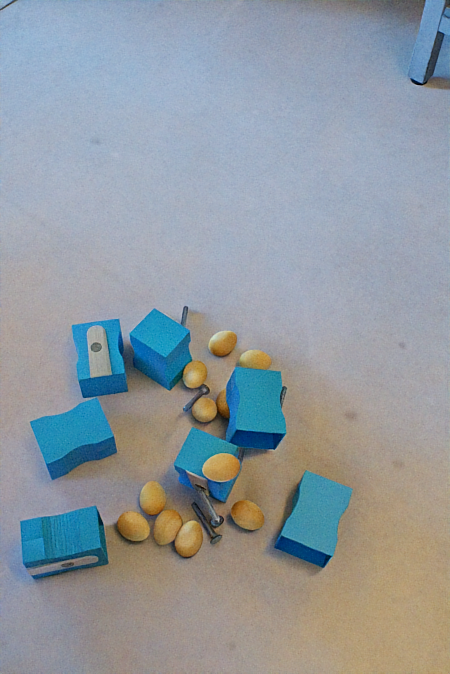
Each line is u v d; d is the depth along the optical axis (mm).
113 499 1368
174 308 1583
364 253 1665
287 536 1262
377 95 1926
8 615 1263
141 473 1394
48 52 1991
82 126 1854
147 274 1627
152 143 1828
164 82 1939
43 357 1518
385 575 1307
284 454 1418
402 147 1833
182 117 1875
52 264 1637
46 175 1769
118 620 1262
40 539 1246
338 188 1762
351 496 1378
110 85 1930
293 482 1390
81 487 1379
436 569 1313
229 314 1578
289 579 1300
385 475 1400
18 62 1969
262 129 1858
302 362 1521
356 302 1598
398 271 1642
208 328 1559
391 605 1281
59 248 1660
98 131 1846
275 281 1623
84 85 1929
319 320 1573
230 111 1889
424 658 1240
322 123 1872
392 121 1879
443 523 1355
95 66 1966
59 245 1664
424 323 1573
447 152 1827
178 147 1822
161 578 1298
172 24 2058
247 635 1253
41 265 1635
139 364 1482
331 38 2037
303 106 1902
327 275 1633
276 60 1989
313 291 1611
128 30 2042
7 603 1273
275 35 2041
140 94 1915
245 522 1315
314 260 1653
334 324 1569
